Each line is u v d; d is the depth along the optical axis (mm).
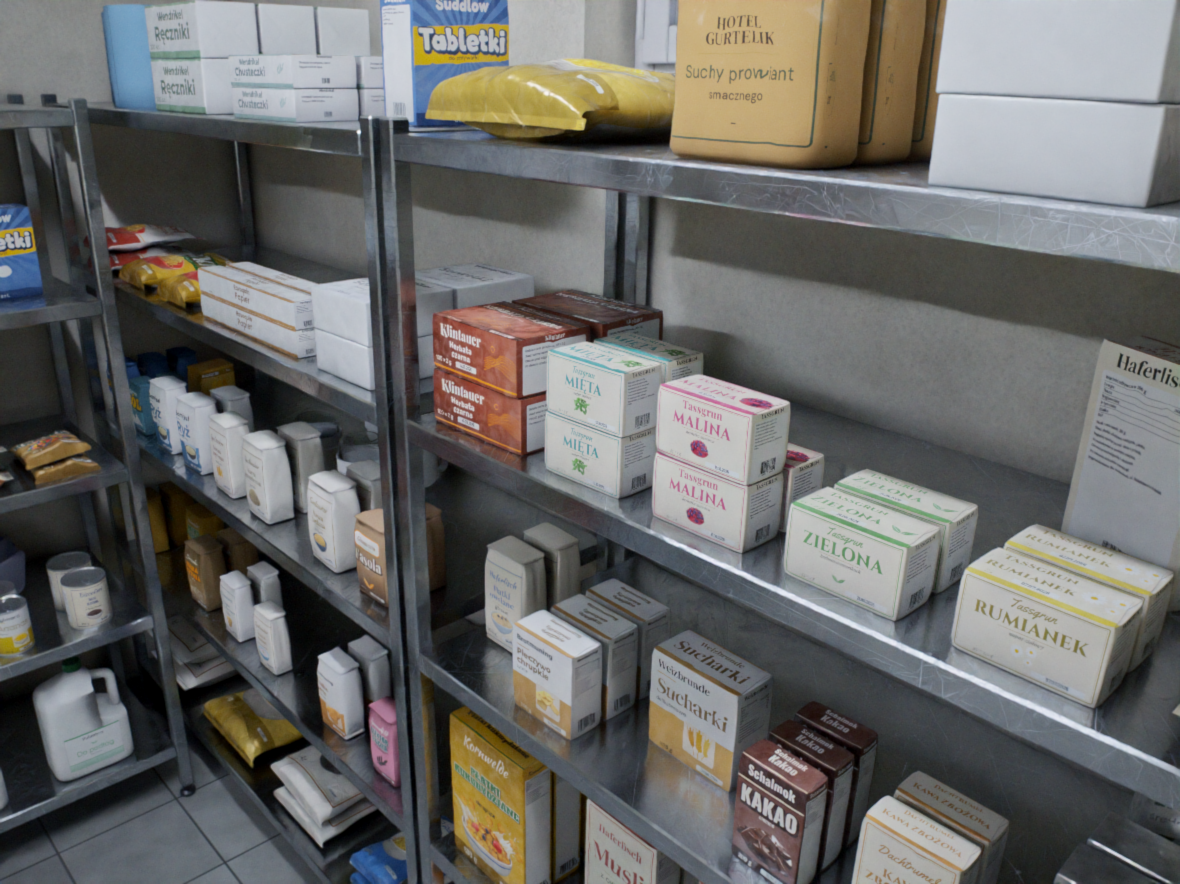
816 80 824
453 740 1566
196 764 2652
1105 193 670
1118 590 802
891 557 872
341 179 2319
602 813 1421
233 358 2830
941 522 913
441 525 1669
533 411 1244
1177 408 876
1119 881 887
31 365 2448
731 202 871
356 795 2178
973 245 1233
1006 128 708
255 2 2426
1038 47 678
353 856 2038
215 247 2701
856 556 899
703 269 1569
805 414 1431
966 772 1274
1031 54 683
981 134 722
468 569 1774
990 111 713
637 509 1107
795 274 1442
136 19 1901
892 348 1354
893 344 1351
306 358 1653
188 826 2431
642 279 1642
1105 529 971
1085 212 654
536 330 1245
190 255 2411
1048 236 676
